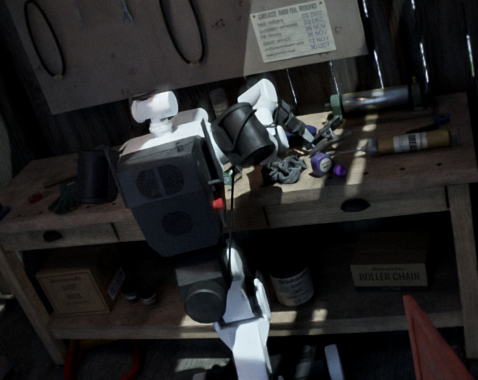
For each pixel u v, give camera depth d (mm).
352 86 2582
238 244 3183
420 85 2295
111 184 1718
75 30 2659
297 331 2506
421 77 2479
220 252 1746
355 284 2497
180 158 1523
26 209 2593
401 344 2512
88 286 2821
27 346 3247
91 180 1702
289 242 3093
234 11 2434
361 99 2332
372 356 2505
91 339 3039
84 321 2877
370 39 2455
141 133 2876
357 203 2085
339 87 2600
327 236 3014
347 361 2523
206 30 2507
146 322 2740
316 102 2664
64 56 2743
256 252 2981
